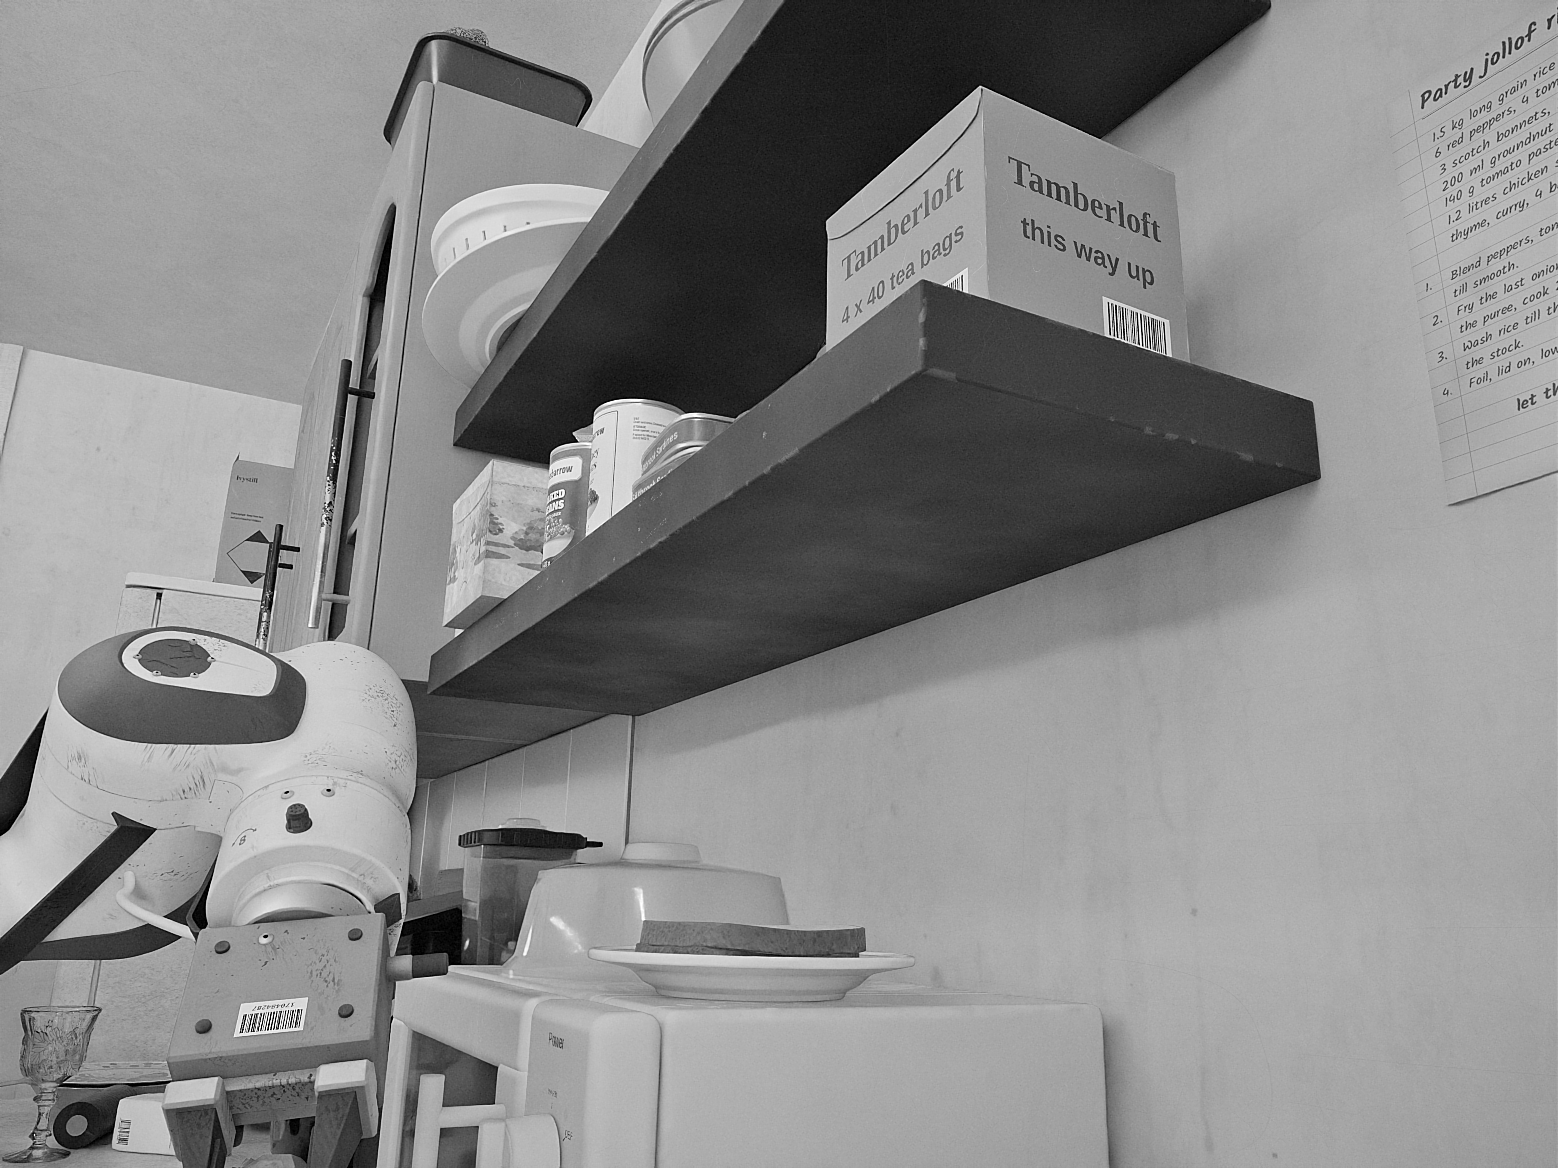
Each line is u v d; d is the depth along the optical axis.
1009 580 0.775
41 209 2.236
